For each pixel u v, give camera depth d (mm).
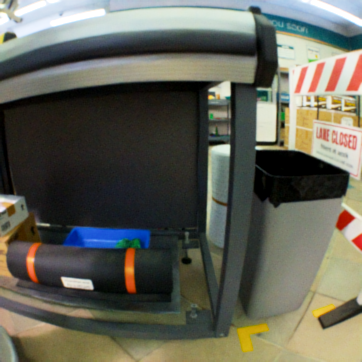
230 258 454
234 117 385
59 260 622
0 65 291
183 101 962
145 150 1017
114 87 907
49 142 998
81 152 1014
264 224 575
